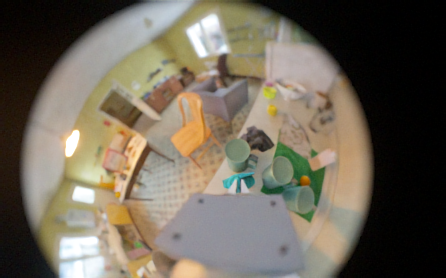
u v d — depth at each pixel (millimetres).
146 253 1156
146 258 1052
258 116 374
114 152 969
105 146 1873
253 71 1170
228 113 956
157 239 52
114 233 1043
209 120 1634
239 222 58
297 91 193
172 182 1609
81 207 920
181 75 2308
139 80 1502
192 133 1129
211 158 1409
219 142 1420
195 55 1371
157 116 2243
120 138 2120
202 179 1382
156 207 1635
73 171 1012
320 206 114
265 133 324
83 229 618
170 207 1493
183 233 59
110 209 1494
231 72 1636
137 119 4117
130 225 1705
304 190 131
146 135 2635
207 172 1378
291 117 259
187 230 61
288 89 198
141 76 1440
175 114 2220
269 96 334
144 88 1829
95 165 1676
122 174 992
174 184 1579
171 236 56
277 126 312
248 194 99
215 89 1141
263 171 297
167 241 51
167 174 1710
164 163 1826
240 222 58
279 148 294
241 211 69
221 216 70
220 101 813
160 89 1970
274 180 200
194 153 1568
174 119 2152
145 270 401
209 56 1284
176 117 2143
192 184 1431
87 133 1143
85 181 1495
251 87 1409
